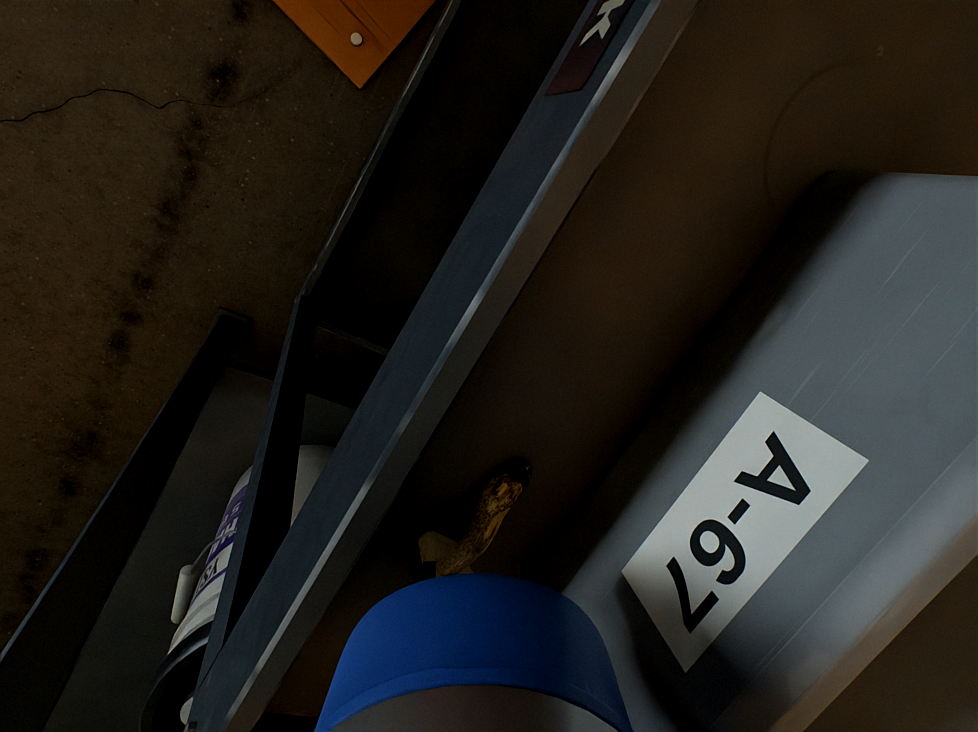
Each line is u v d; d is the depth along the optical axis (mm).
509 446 224
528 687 94
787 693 135
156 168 829
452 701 89
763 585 161
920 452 141
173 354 951
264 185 879
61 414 942
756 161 200
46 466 972
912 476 140
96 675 950
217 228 886
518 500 238
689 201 200
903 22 193
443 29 665
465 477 225
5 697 313
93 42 750
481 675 94
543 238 145
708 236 208
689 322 223
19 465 959
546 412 222
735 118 191
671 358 228
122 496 478
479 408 213
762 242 216
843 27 188
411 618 130
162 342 937
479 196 186
